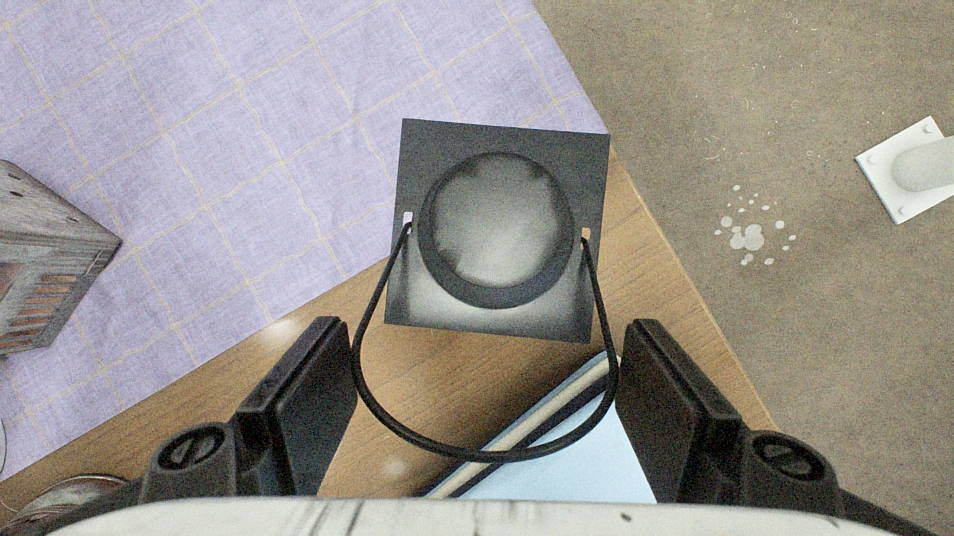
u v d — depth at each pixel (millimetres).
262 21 286
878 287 995
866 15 997
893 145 986
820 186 1001
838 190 999
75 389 292
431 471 281
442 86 280
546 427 225
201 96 288
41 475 294
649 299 274
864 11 997
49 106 293
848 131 999
